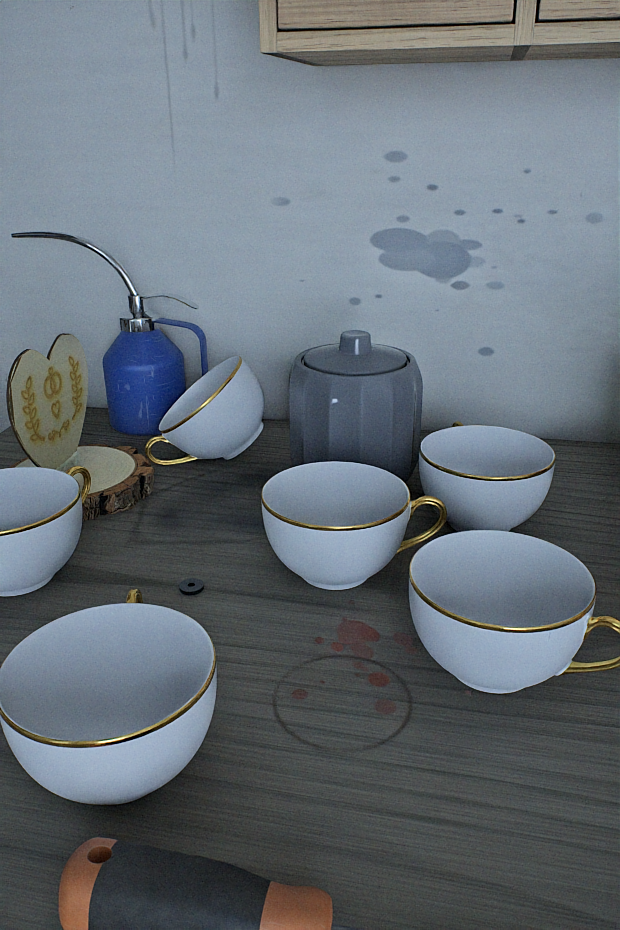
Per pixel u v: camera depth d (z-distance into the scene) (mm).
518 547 453
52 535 481
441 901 307
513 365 731
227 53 676
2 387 865
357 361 592
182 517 603
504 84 640
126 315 734
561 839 333
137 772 318
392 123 670
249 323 771
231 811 348
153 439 683
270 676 431
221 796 356
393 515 474
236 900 279
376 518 543
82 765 310
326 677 430
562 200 665
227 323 776
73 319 812
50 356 606
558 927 297
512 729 392
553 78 630
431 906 306
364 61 614
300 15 497
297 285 745
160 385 740
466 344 733
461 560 460
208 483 658
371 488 544
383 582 516
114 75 704
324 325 756
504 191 672
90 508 599
